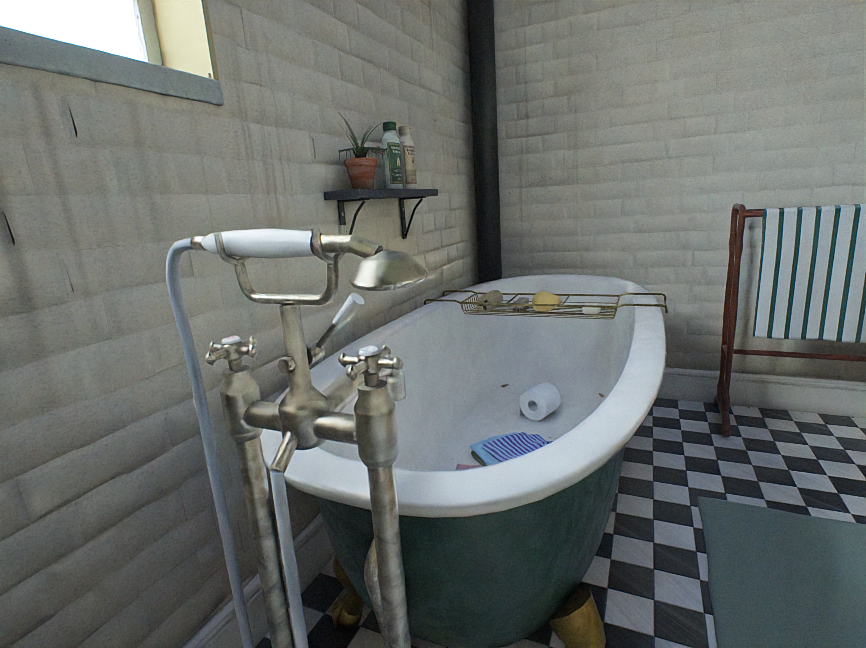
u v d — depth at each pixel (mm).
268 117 1045
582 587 882
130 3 907
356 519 690
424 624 747
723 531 1295
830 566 1155
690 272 2007
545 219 2202
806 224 1567
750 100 1789
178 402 872
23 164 643
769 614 1037
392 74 1534
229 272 965
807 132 1742
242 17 972
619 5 1888
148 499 823
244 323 1005
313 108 1185
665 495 1474
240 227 985
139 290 796
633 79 1926
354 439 468
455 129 2042
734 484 1505
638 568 1196
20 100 636
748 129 1814
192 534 908
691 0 1790
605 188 2066
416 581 691
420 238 1764
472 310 1605
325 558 1273
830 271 1576
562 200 2149
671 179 1957
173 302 537
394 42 1543
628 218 2058
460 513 548
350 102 1324
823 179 1755
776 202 1831
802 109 1733
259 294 491
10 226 631
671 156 1936
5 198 627
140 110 787
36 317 662
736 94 1803
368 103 1408
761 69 1755
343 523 715
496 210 2171
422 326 1468
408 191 1425
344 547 743
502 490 557
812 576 1129
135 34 918
